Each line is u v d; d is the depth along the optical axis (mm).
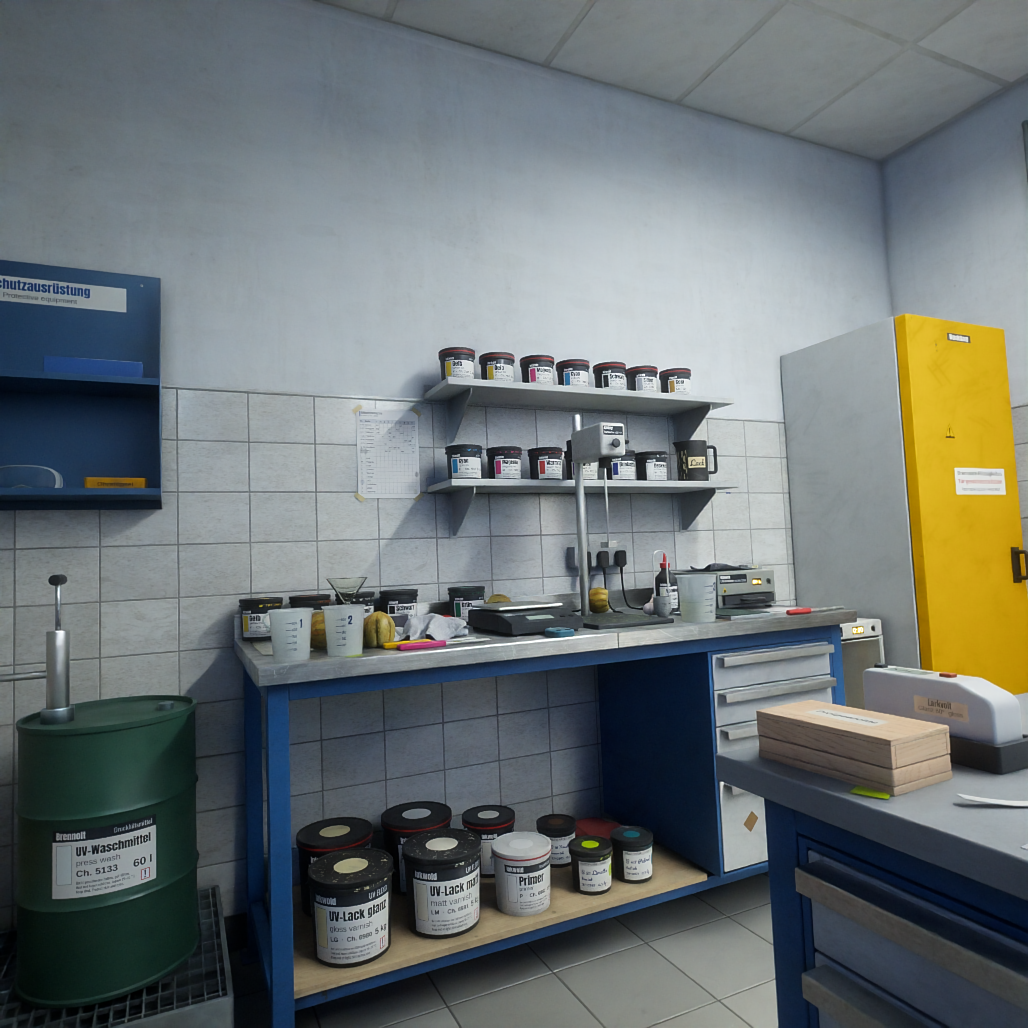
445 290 2514
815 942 740
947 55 2785
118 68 2124
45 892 1523
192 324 2156
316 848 1887
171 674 2059
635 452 2801
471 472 2304
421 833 1940
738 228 3124
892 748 654
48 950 1514
